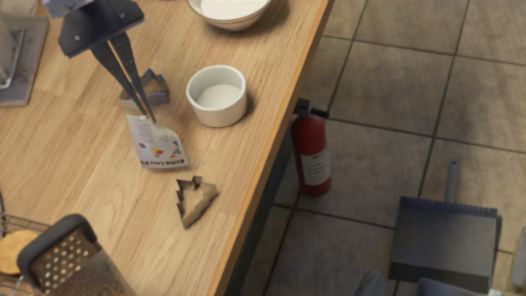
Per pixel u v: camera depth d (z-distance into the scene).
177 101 1.357
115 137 1.324
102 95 1.379
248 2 1.432
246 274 2.185
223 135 1.306
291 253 2.215
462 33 2.631
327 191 2.314
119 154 1.303
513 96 2.462
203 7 1.435
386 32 2.663
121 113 1.352
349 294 2.130
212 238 1.196
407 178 2.325
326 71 2.588
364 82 2.547
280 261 2.204
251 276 2.187
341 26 2.697
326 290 2.142
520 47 2.574
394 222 2.245
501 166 2.320
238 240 1.206
